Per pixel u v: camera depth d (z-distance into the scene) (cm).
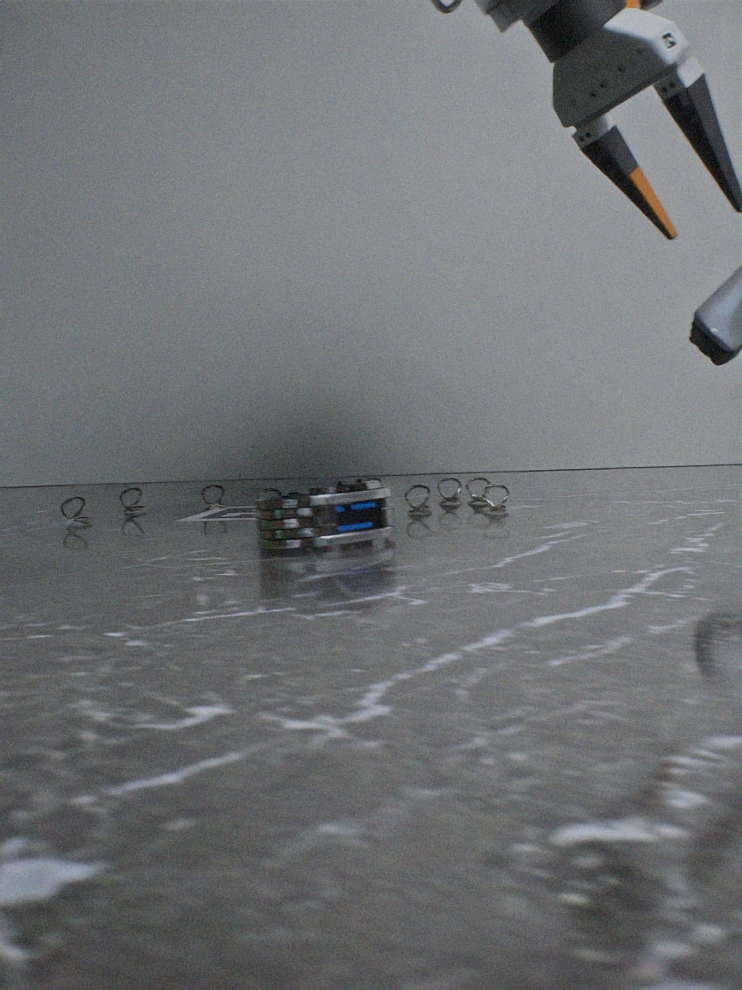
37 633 34.1
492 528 58.1
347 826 17.2
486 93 103.8
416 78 104.6
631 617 32.8
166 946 13.5
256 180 107.8
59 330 112.3
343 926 13.9
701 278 102.6
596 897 14.4
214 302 109.6
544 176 103.7
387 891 14.8
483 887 14.8
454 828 16.9
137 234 110.1
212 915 14.3
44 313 112.4
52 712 24.7
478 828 16.9
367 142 105.9
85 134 109.9
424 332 106.9
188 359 110.6
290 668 28.0
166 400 111.4
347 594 39.0
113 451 112.8
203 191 108.7
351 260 107.2
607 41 65.5
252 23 106.3
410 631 32.1
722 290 69.7
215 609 37.1
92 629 34.4
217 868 15.8
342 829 17.1
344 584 41.3
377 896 14.7
